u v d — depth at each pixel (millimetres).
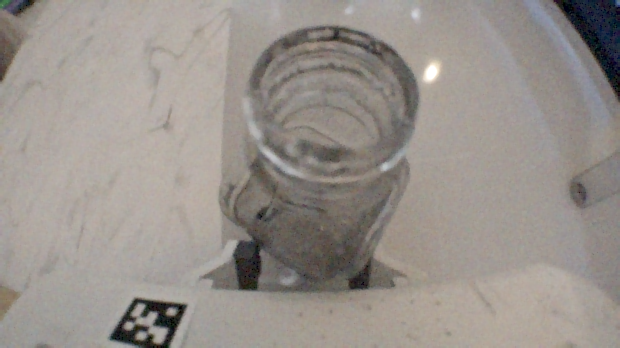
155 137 257
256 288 115
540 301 61
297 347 58
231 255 112
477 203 240
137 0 355
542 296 63
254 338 60
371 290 79
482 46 333
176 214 227
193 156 250
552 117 291
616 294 190
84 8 357
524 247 222
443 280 211
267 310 70
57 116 264
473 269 215
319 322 66
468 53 323
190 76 289
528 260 217
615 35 532
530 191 247
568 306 55
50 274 70
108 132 257
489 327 57
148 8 344
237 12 333
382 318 66
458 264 216
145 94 278
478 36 342
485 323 59
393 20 339
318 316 68
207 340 58
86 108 269
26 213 213
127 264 206
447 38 332
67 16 352
